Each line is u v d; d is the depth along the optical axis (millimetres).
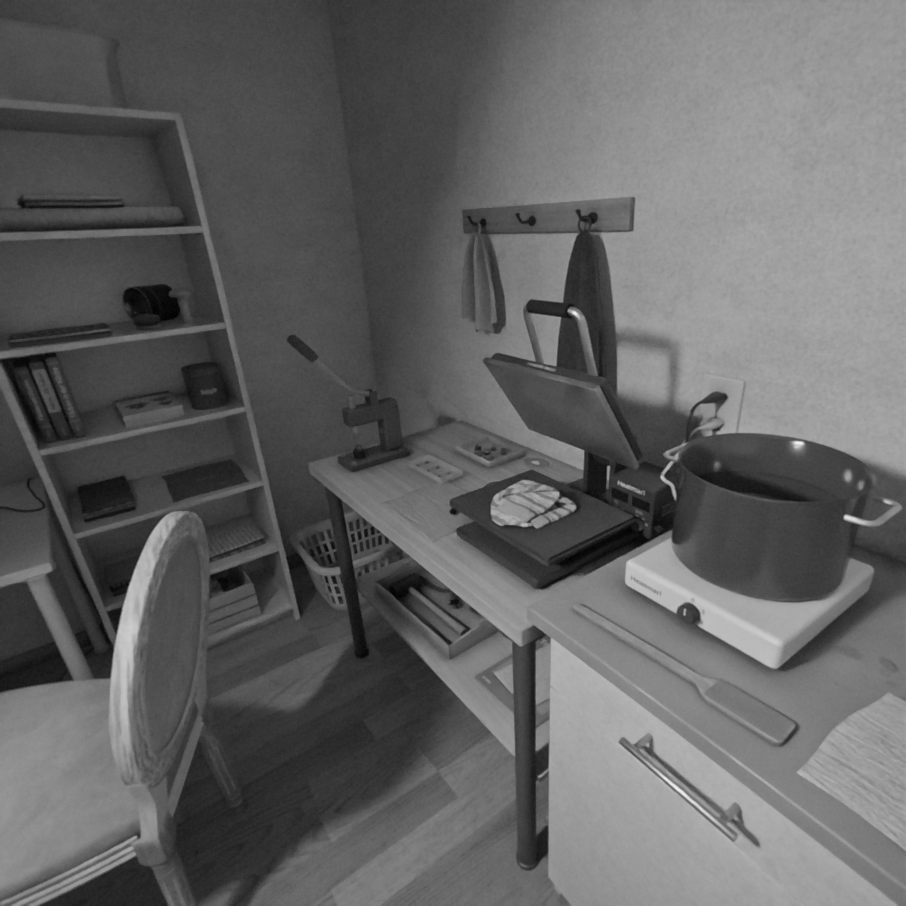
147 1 1642
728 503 744
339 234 2161
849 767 614
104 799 1029
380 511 1370
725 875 760
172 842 1069
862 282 891
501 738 1281
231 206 1919
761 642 730
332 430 2411
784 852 665
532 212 1394
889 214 840
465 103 1498
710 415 1169
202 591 1206
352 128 2002
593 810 989
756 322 1043
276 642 2057
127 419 1647
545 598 907
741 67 943
